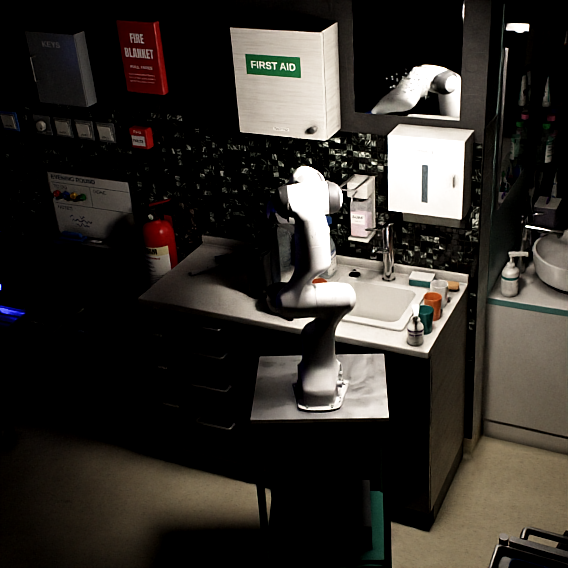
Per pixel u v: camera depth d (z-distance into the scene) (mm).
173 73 3714
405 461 3495
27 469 4107
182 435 3950
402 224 3600
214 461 4041
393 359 3292
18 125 4170
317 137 3407
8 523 3817
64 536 3728
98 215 4224
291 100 3380
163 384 3850
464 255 3552
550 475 3884
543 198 4138
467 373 3803
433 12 3164
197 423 3876
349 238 3624
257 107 3453
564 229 4302
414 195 3375
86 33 3799
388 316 3637
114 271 4365
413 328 3181
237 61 3398
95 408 4421
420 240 3600
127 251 4170
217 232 3999
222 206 3921
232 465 4005
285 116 3421
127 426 4333
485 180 3418
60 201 4280
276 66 3340
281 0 3377
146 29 3626
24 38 3941
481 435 4120
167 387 3849
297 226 2830
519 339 3819
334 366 3006
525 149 3944
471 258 3543
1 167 4347
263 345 3518
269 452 3447
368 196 3518
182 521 3756
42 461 4149
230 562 3547
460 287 3568
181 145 3859
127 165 4030
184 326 3644
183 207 4011
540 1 3521
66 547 3675
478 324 3718
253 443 2986
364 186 3486
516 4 3381
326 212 2898
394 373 3320
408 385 3319
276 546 3304
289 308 2882
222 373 3679
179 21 3593
